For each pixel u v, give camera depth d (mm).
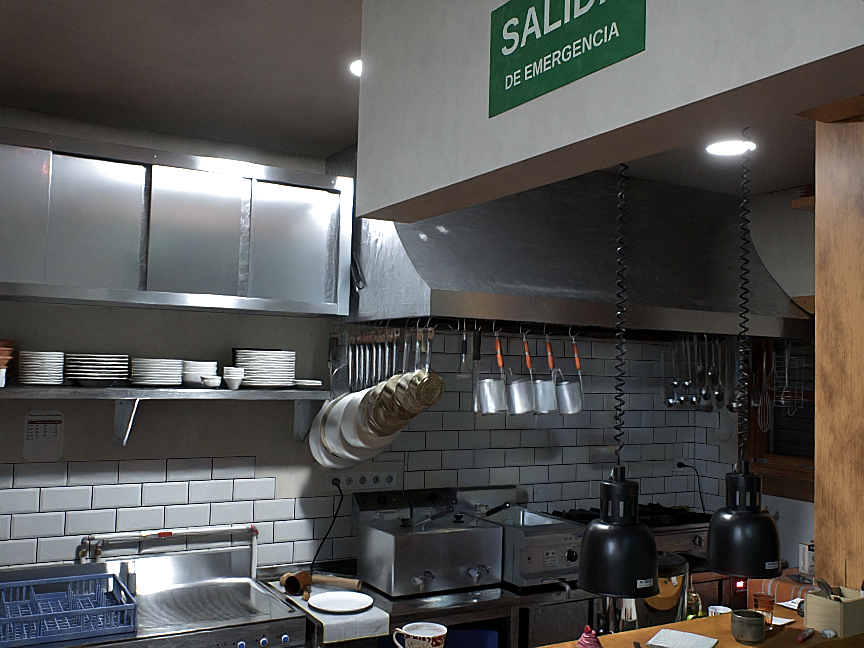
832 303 2705
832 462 2677
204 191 3436
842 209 2692
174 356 3731
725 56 852
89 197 3235
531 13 1148
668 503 5199
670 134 1009
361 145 1626
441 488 4253
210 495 3783
